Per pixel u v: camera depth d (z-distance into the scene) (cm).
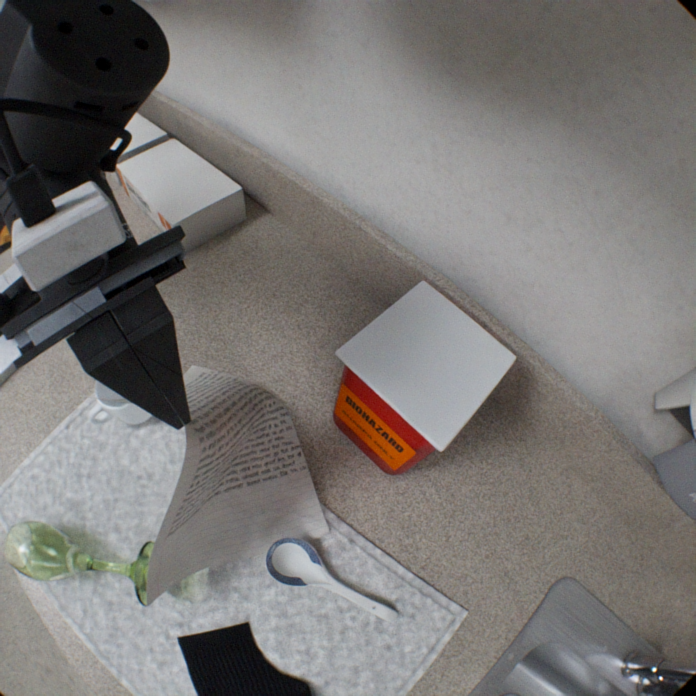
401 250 43.5
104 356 15.3
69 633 26.2
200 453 24.3
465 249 39.8
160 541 24.6
